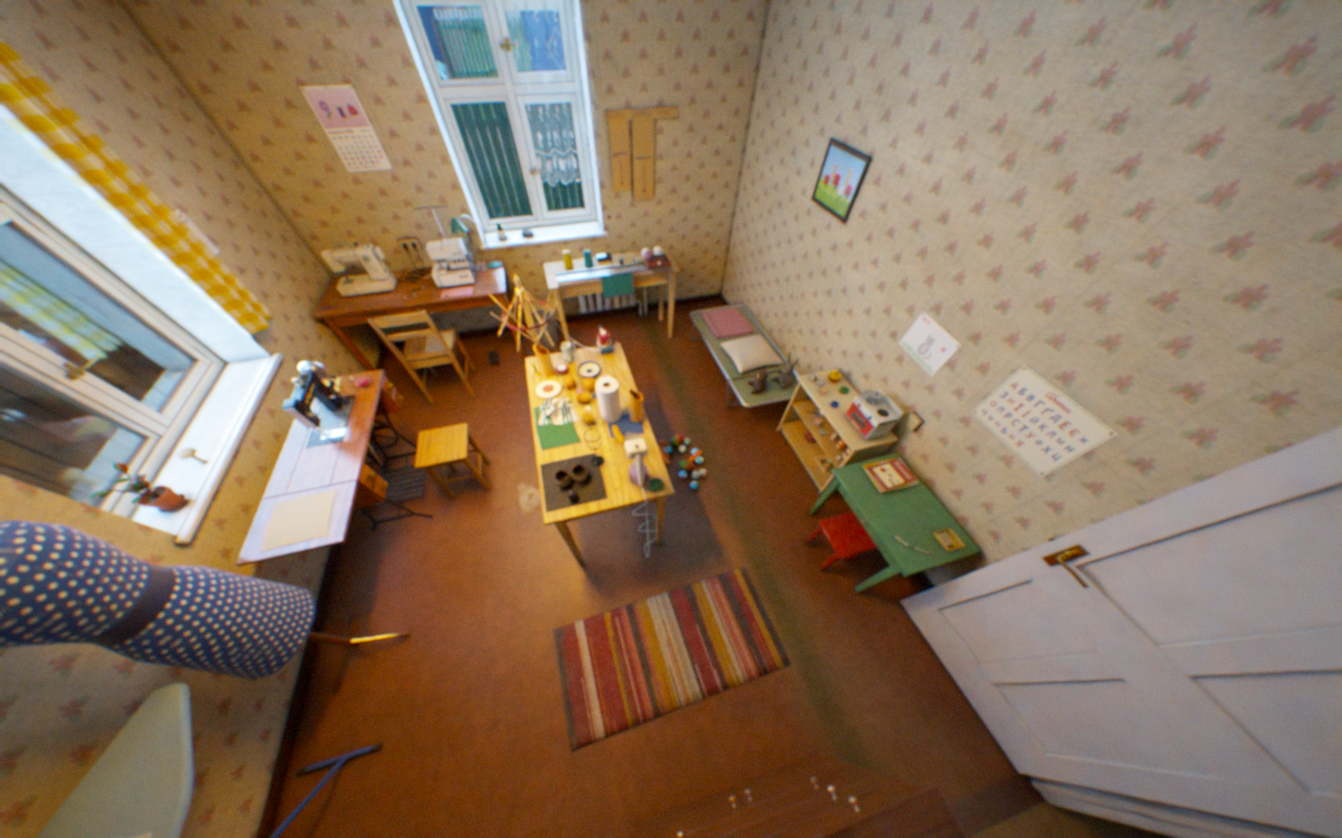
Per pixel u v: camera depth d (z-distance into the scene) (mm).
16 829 996
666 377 3380
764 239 3076
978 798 1682
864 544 2098
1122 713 1297
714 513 2546
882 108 1832
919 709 1882
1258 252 950
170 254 1676
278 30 1989
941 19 1505
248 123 2220
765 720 1850
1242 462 1046
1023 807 1665
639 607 2164
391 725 1826
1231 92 935
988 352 1619
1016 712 1678
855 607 2179
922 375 1954
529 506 2568
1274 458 872
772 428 3017
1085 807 1521
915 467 2131
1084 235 1248
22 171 1400
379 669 1970
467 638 2064
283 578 1946
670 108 2695
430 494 2620
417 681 1939
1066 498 1465
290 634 1473
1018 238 1424
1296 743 956
